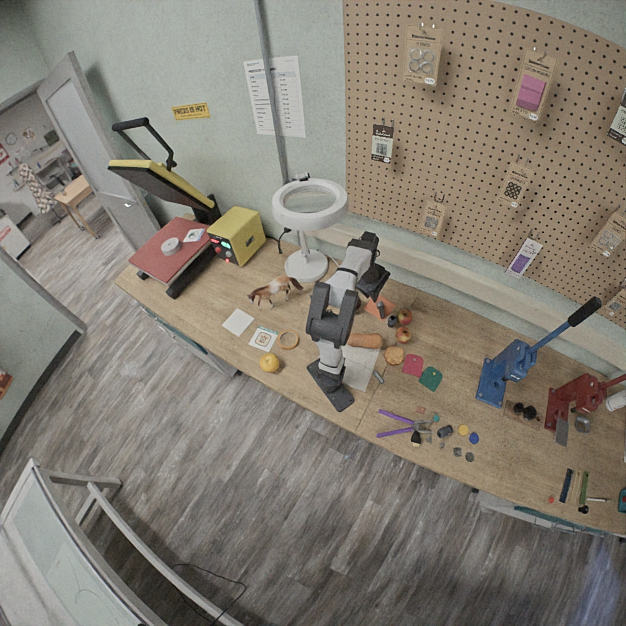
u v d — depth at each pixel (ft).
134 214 5.444
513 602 2.539
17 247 10.594
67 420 5.456
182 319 3.577
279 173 3.208
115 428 5.367
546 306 2.446
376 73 1.642
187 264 3.636
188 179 4.239
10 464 4.522
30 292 5.104
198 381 6.006
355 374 2.946
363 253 2.085
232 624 2.374
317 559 3.752
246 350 3.229
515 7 0.733
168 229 4.139
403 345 3.092
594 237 1.538
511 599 2.593
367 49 1.499
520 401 2.511
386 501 4.280
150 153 4.114
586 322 2.214
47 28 1.996
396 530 3.931
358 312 3.406
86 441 5.145
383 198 2.650
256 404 5.618
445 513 3.969
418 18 1.129
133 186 4.447
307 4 1.377
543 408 2.406
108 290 8.110
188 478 4.735
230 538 4.031
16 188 12.199
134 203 4.790
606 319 1.992
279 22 1.594
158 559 3.007
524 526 3.439
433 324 3.211
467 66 1.254
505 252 2.278
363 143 2.253
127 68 2.572
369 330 3.247
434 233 2.483
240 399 5.704
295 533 4.071
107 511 3.370
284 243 4.258
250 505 4.417
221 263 4.134
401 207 2.617
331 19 1.437
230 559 3.779
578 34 0.616
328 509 4.303
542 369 2.673
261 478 4.722
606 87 0.738
